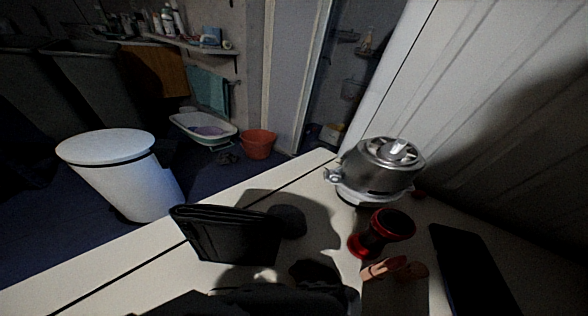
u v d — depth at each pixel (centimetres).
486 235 31.0
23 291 17.7
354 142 42.8
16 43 112.4
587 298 24.6
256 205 29.8
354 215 30.8
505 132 27.0
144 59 160.1
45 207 108.9
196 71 155.3
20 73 93.6
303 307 7.2
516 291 24.1
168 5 138.9
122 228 104.9
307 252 24.6
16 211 104.8
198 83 163.5
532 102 24.0
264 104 164.2
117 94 116.2
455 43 25.4
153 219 107.4
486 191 32.4
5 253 88.0
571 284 25.9
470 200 34.7
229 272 21.4
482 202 33.7
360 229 28.7
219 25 128.8
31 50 89.2
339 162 43.0
